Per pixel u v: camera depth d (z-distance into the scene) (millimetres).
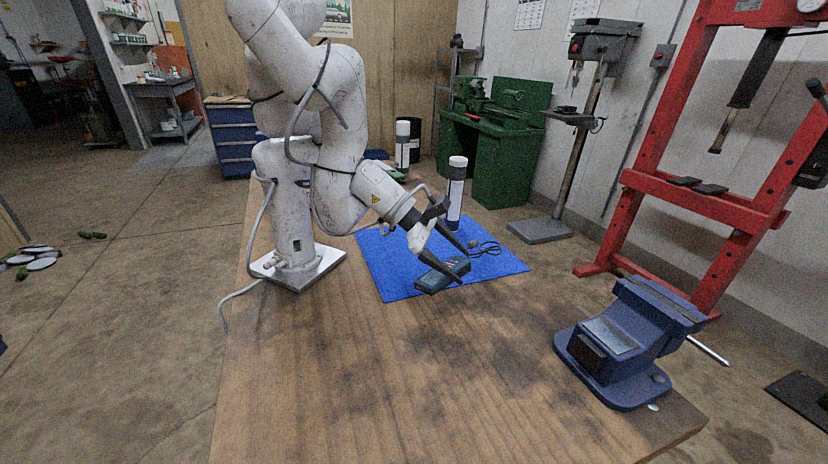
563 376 565
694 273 2098
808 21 1289
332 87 452
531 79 3175
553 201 3158
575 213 2931
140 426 1311
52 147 4719
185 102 6187
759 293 1807
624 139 2397
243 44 3560
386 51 4126
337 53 465
